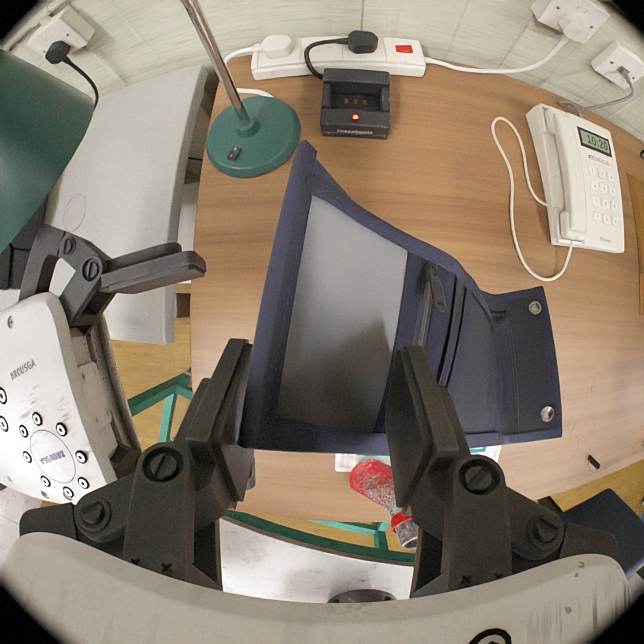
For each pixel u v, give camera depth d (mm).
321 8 276
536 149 339
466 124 351
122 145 377
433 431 60
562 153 291
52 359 90
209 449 57
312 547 460
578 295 353
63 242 99
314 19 301
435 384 74
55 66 244
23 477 80
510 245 357
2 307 408
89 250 104
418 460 61
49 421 87
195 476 55
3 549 95
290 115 343
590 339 355
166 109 370
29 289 98
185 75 366
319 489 384
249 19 291
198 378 385
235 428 70
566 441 363
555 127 288
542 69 304
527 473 369
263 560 460
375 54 318
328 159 364
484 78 344
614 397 355
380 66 330
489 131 349
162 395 866
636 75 170
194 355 384
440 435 59
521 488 370
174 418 1176
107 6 174
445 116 352
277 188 369
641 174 328
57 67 249
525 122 344
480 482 51
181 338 1157
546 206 344
